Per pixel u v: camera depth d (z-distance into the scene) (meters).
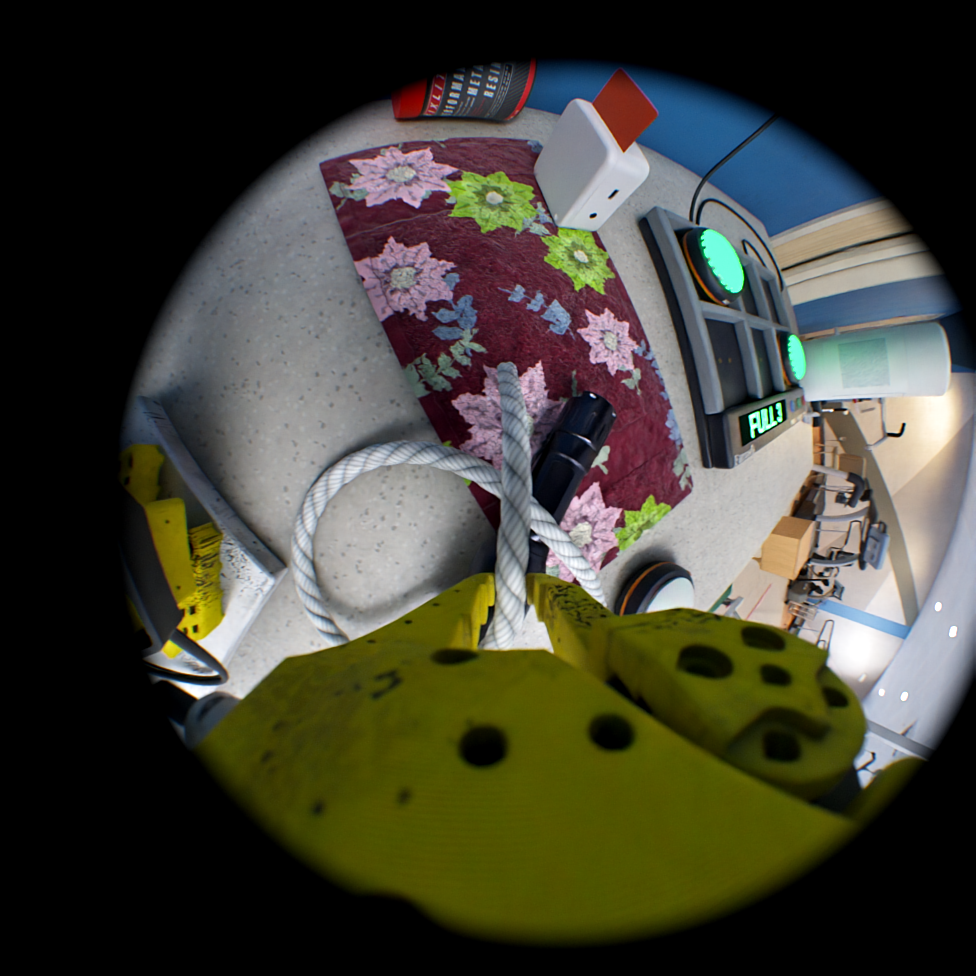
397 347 0.104
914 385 0.169
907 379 0.174
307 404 0.091
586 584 0.140
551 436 0.130
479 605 0.069
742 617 2.618
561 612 0.058
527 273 0.126
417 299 0.103
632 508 0.192
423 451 0.102
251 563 0.074
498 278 0.120
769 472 0.330
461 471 0.106
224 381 0.064
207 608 0.053
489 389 0.130
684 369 0.206
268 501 0.087
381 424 0.112
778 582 3.218
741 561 0.319
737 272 0.162
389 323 0.100
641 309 0.175
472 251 0.109
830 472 0.560
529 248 0.123
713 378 0.186
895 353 0.173
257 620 0.086
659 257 0.165
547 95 0.074
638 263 0.167
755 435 0.223
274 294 0.067
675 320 0.188
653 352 0.186
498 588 0.081
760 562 2.011
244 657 0.079
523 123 0.091
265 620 0.088
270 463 0.086
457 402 0.123
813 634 5.018
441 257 0.102
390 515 0.120
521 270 0.124
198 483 0.058
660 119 0.103
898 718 1.434
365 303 0.094
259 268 0.056
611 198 0.099
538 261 0.128
